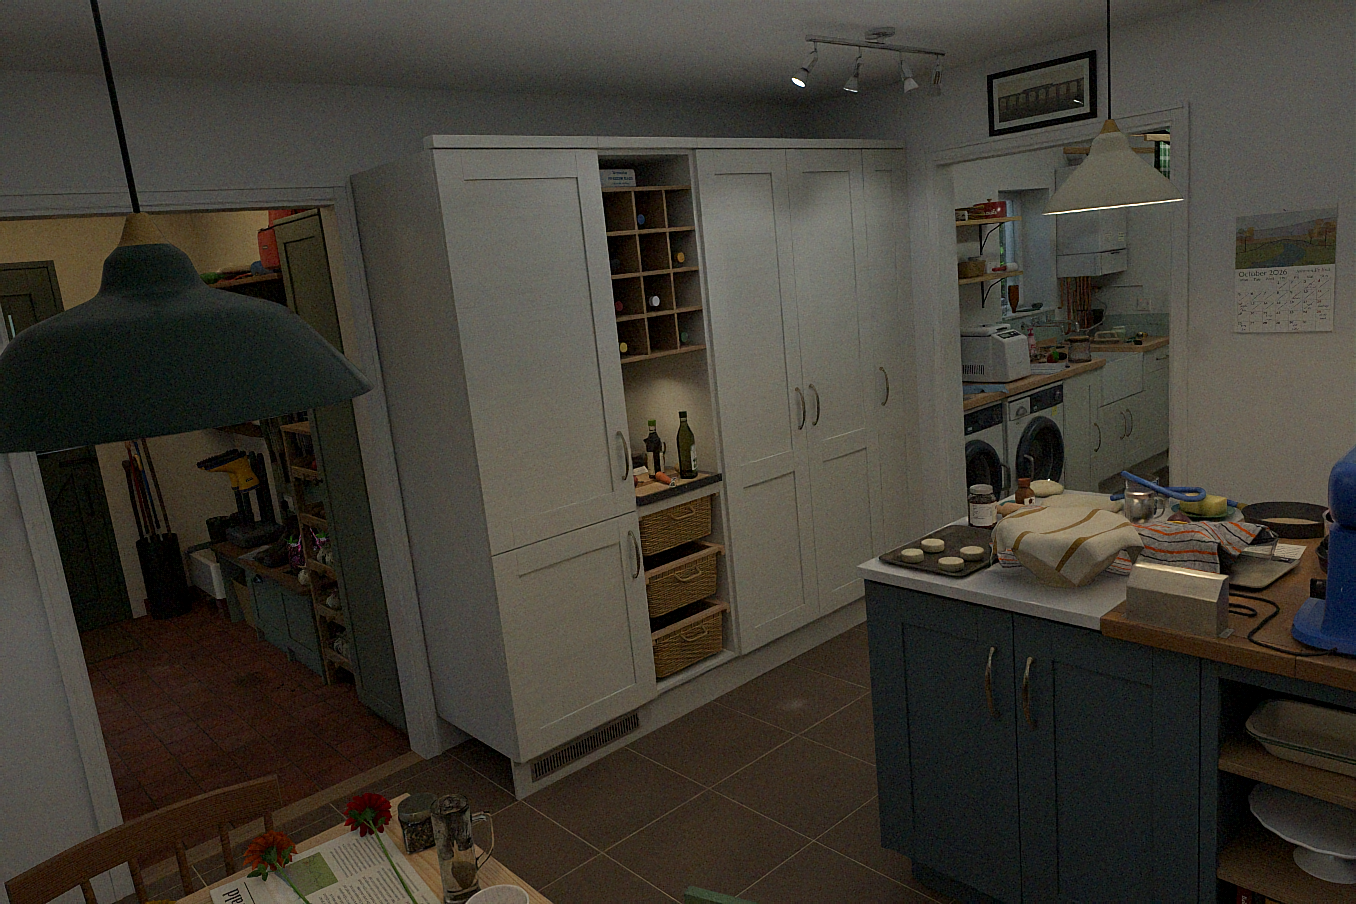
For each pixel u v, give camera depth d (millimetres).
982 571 2275
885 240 4219
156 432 777
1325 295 3184
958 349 4388
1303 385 3291
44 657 2711
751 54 3328
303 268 3458
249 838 3138
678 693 3654
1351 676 1626
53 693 2733
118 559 5492
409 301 3049
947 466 4418
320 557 4148
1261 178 3257
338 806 3282
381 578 3508
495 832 3031
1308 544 2231
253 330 871
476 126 3478
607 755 3442
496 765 3449
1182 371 3558
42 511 2668
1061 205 2148
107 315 833
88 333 812
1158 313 6405
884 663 2436
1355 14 2978
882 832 2568
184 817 1697
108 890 2856
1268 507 2446
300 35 2507
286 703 4169
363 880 1597
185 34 2391
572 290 3125
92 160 2691
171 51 2533
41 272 5136
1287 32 3118
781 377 3836
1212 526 2114
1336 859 1856
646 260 3501
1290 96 3148
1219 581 1795
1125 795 2021
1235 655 1762
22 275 5082
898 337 4341
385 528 3379
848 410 4141
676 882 2695
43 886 1544
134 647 5060
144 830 1661
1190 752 1890
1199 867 1933
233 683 4452
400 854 1660
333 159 3142
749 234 3650
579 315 3152
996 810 2269
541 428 3088
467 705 3347
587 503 3227
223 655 4825
